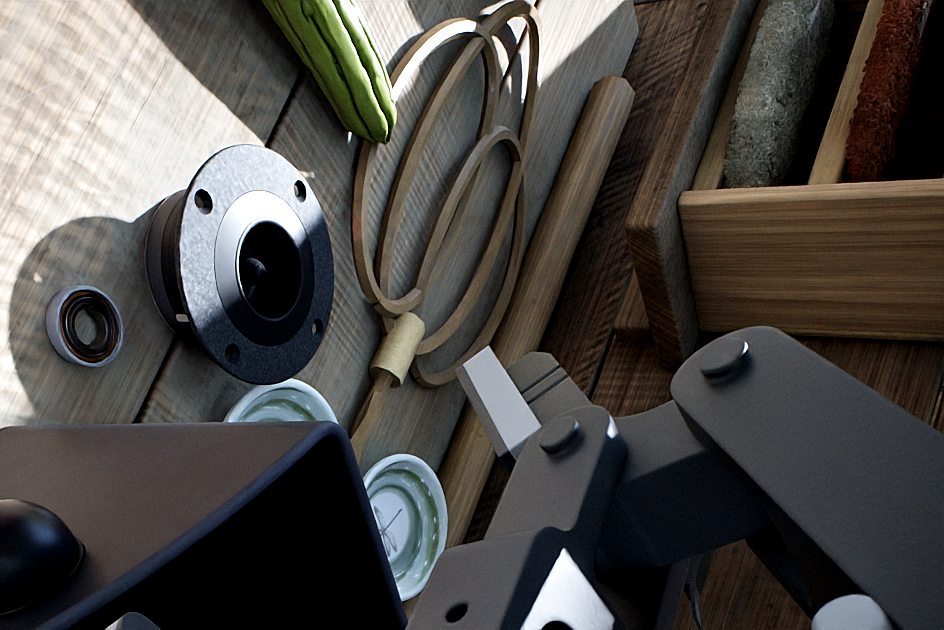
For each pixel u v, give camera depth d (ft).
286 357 1.194
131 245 1.080
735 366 0.260
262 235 1.145
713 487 0.283
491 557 0.249
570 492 0.275
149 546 0.642
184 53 1.077
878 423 0.210
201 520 0.650
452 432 1.900
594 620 0.265
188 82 1.093
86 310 1.048
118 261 1.069
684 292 1.685
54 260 0.996
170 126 1.086
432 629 0.243
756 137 1.498
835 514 0.199
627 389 1.900
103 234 1.042
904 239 1.399
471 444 1.840
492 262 1.770
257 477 0.679
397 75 1.405
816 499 0.206
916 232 1.376
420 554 1.773
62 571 0.636
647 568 0.317
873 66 1.399
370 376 1.587
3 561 0.603
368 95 1.248
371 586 0.901
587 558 0.266
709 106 1.541
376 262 1.505
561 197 1.953
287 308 1.170
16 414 1.002
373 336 1.565
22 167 0.938
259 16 1.164
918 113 1.757
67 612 0.605
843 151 1.433
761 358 0.258
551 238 1.932
